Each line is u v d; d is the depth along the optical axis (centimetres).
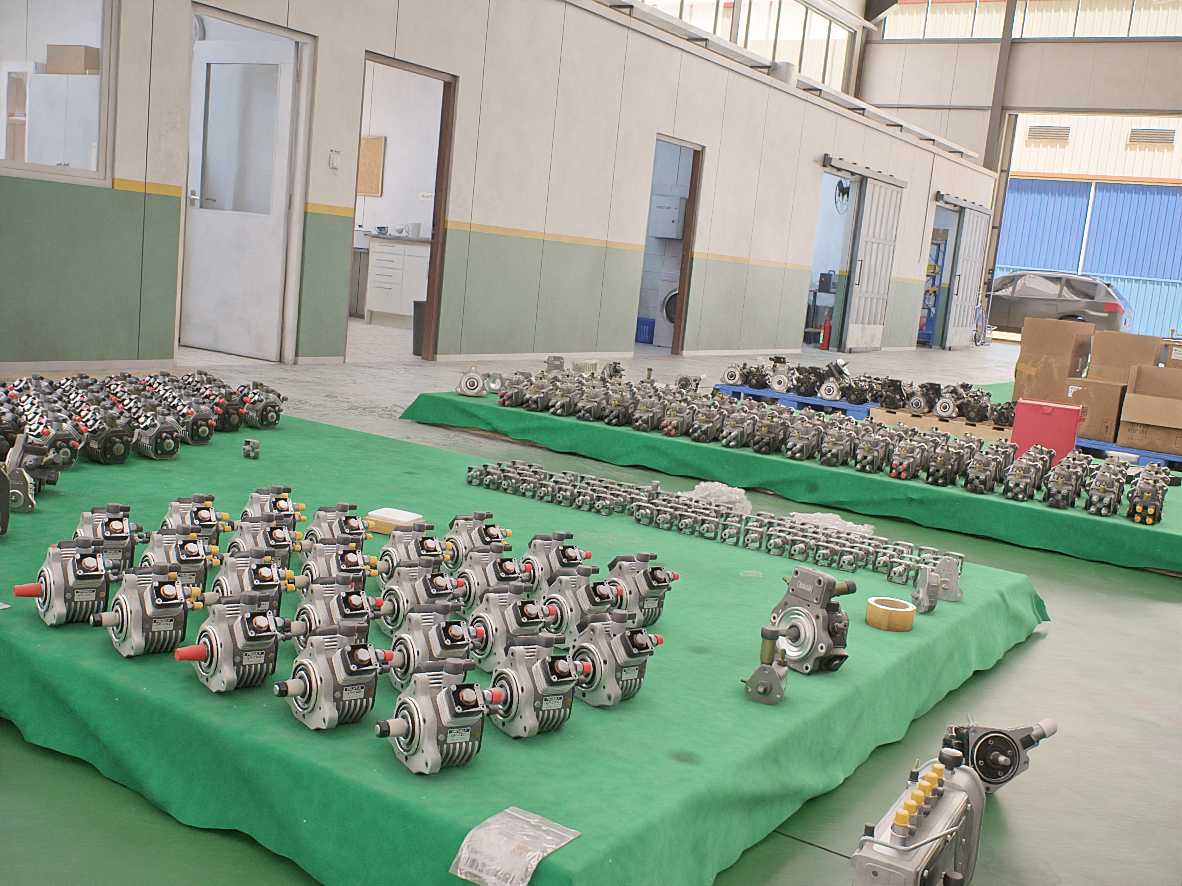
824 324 1619.7
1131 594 395.2
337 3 790.1
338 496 349.8
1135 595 394.4
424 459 423.5
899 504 476.7
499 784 172.6
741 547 337.3
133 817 183.5
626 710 206.0
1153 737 263.4
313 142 792.8
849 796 217.1
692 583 293.5
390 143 1283.6
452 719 170.6
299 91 789.1
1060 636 336.4
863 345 1654.8
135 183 687.8
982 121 2501.6
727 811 184.3
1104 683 298.0
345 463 401.3
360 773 171.7
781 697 214.6
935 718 261.4
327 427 471.5
